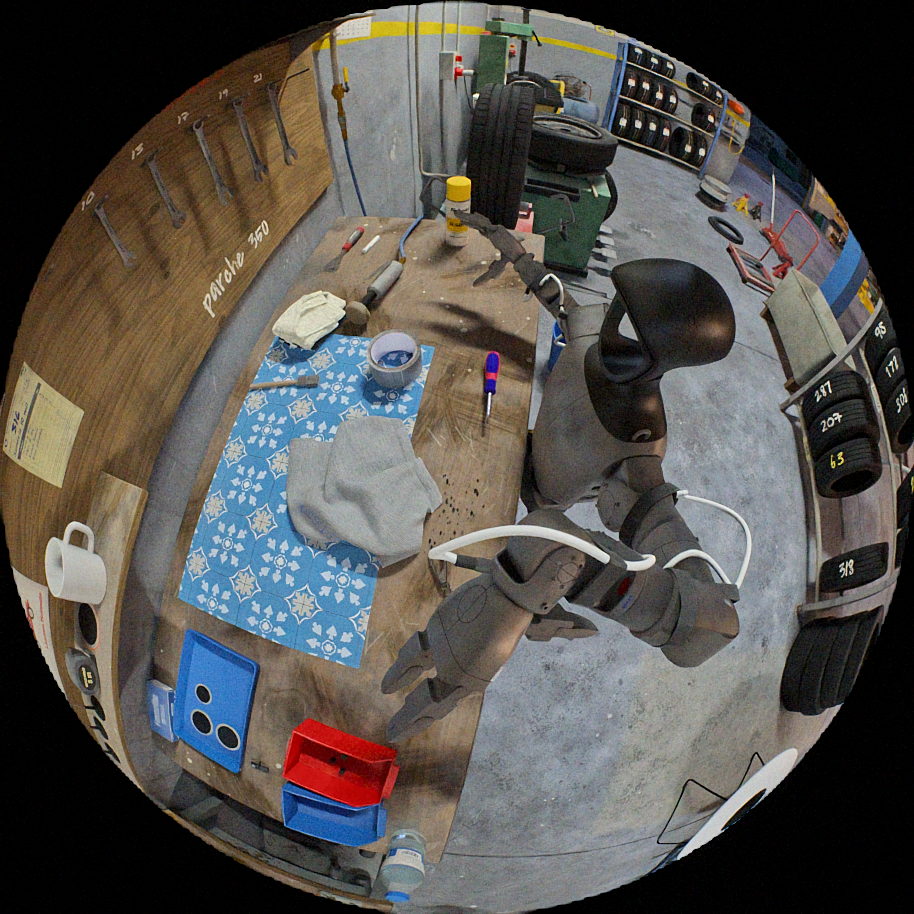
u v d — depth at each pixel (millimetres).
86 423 339
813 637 1082
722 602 245
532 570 235
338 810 419
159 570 558
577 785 1066
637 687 1233
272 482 650
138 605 487
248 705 466
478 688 233
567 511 1521
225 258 565
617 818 963
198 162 368
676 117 2444
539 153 1382
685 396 1764
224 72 209
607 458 412
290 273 851
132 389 429
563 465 491
